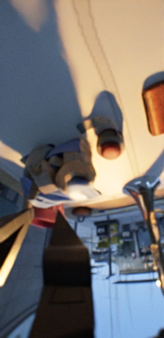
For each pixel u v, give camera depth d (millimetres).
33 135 227
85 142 249
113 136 199
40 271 1646
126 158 290
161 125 202
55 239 56
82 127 209
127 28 98
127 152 274
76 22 94
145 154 280
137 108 190
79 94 170
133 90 165
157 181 365
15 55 112
